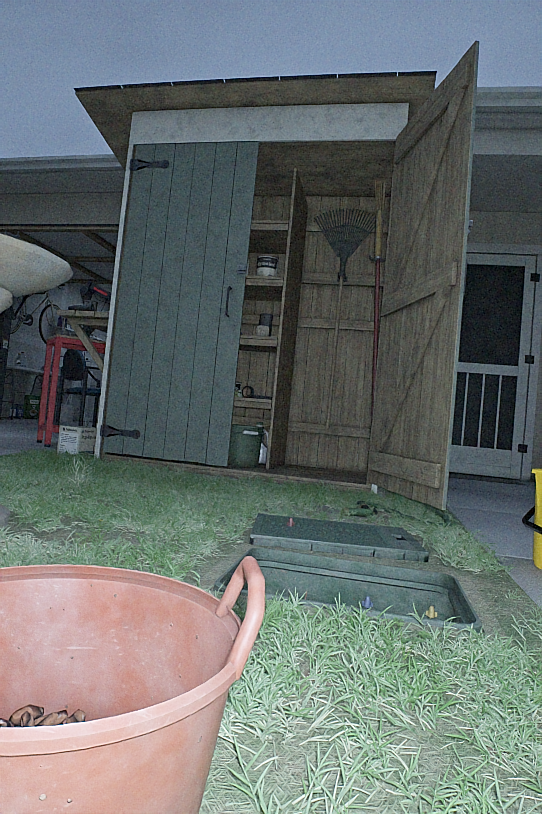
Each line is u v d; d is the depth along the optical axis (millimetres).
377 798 459
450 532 1651
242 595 977
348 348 3431
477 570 1309
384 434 2378
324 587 1293
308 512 1965
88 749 263
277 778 475
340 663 670
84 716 487
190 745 314
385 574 1259
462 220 1902
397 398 2277
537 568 1336
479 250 4734
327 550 1379
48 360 3783
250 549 1298
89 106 2980
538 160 3473
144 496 1989
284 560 1311
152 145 2936
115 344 2917
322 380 3455
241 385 3564
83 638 506
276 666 633
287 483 2641
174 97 2838
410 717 600
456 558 1439
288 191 3524
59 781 259
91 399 9093
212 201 2842
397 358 2364
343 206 3486
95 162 5016
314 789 433
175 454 2810
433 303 2031
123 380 2895
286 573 1312
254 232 3171
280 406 3129
